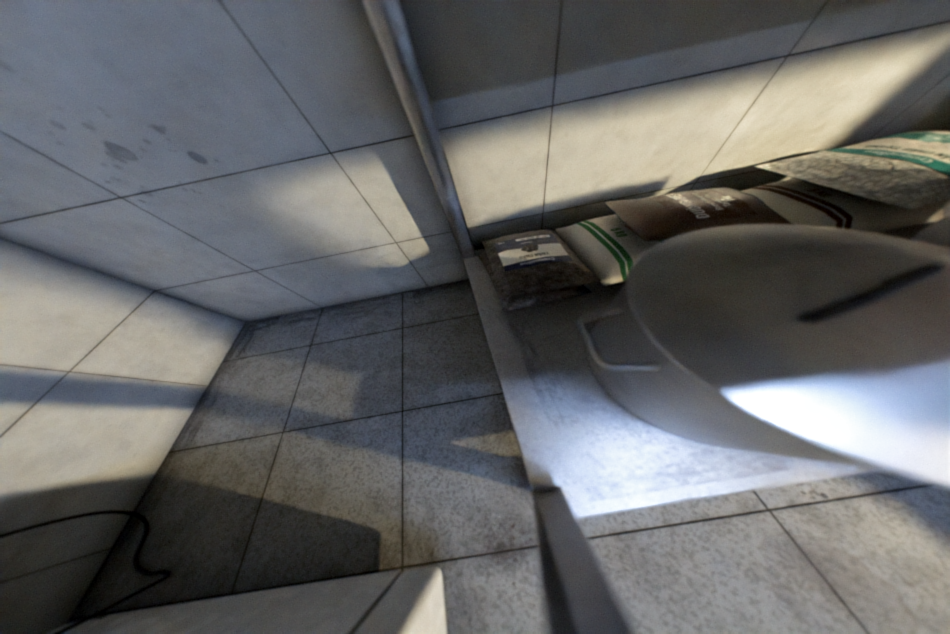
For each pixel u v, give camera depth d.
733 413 0.179
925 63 0.426
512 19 0.304
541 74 0.357
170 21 0.266
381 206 0.514
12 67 0.277
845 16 0.352
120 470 0.492
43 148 0.345
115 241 0.491
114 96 0.310
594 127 0.437
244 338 0.788
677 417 0.249
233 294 0.698
